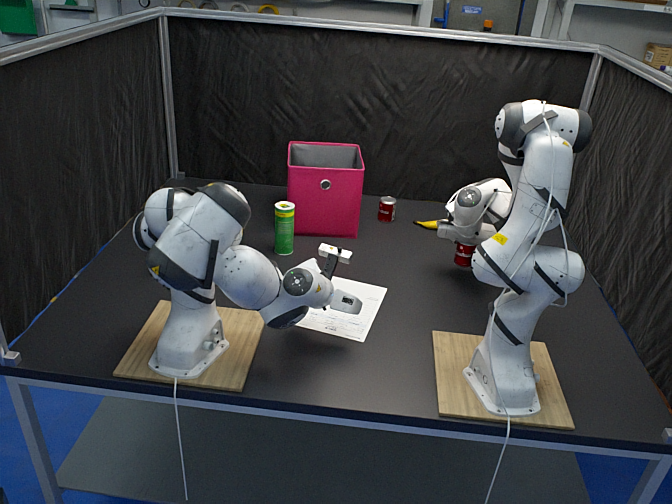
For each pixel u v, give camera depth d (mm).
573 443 1311
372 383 1407
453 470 1821
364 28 2079
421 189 2414
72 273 1724
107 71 1796
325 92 2245
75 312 1576
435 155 2337
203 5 2862
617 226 1811
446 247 2072
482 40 2059
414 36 2108
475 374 1425
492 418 1312
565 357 1548
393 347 1538
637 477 2119
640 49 2775
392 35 2114
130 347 1445
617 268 1771
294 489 1718
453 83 2183
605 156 1960
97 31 1645
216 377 1370
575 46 2043
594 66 2064
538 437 1311
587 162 2128
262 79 2245
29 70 1392
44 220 1539
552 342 1605
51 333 1488
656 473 1350
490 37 2057
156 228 1036
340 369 1445
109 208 1916
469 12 2775
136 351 1433
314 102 2274
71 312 1575
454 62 2143
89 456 1768
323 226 2050
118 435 1851
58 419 2180
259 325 1565
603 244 1898
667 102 1565
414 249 2042
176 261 957
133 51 1974
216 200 975
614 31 2748
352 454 1852
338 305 1448
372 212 2296
